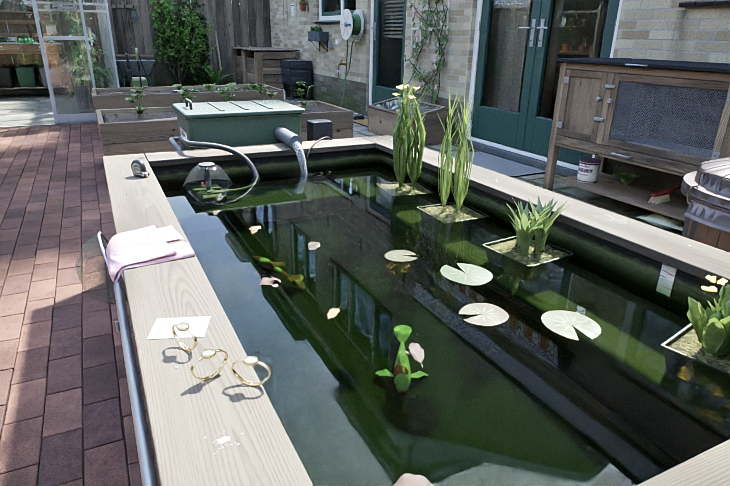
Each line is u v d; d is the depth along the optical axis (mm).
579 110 3446
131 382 1049
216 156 2368
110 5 9273
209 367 875
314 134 2915
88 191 3777
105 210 3385
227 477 660
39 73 9152
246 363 807
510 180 2037
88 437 1503
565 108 3542
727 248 1533
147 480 821
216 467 675
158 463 681
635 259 1507
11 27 8770
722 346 1108
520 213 1637
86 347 1928
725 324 1083
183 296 1108
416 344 1100
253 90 6478
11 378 1766
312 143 2656
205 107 2672
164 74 10020
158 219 1555
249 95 6023
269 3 10419
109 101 5423
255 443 716
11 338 1975
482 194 2078
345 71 7460
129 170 2090
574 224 1620
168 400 796
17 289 2346
